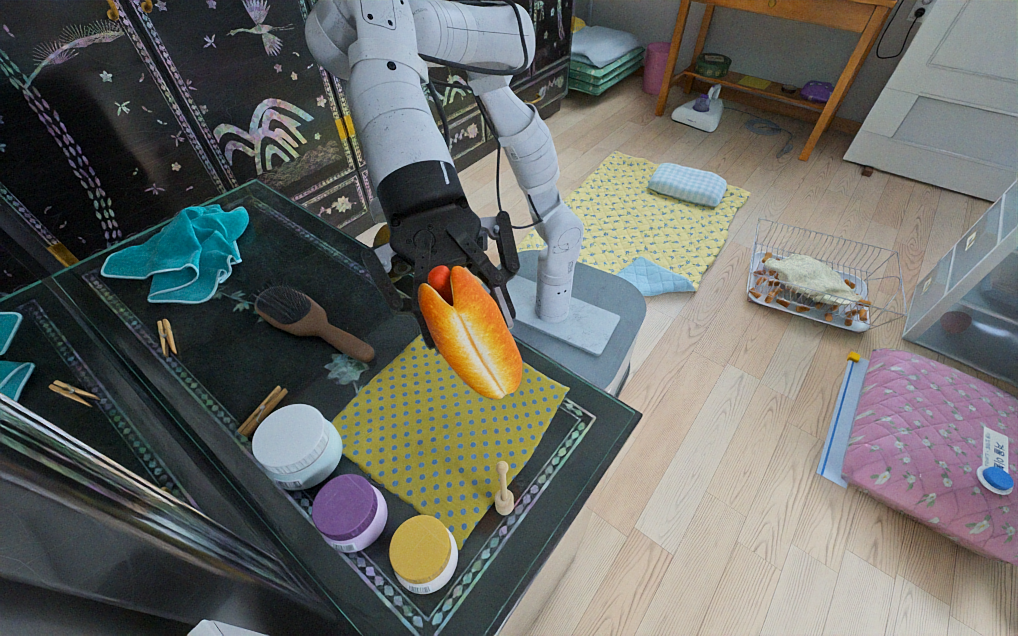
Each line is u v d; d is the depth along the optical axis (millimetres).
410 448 547
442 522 490
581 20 2877
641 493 1214
